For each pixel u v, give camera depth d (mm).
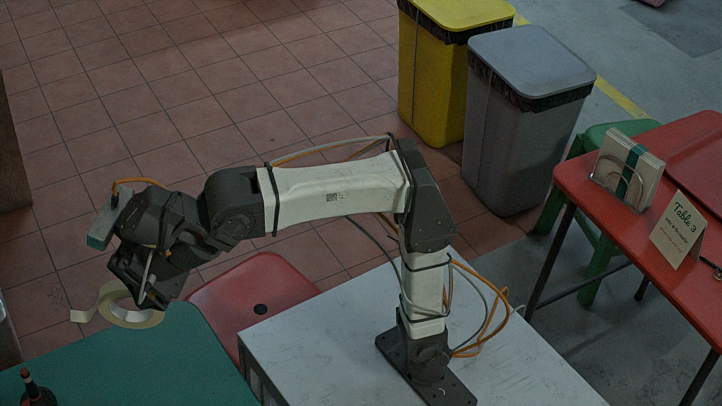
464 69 2715
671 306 2464
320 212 985
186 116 2989
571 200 1745
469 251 2587
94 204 2621
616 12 3828
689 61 3560
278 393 1295
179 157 2819
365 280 1474
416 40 2723
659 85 3383
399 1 2730
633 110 3224
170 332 1391
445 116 2838
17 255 2429
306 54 3336
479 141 2642
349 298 1440
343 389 1300
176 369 1336
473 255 2575
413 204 990
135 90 3089
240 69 3230
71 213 2582
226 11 3555
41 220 2548
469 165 2756
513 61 2406
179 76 3172
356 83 3208
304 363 1332
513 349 1380
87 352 1342
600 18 3765
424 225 1016
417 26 2684
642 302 2471
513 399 1304
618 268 2219
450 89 2749
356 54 3360
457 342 1384
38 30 3381
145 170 2759
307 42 3404
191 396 1299
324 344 1363
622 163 1675
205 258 974
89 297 2336
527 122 2396
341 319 1405
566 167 1792
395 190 982
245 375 1434
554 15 3740
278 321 1392
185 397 1297
